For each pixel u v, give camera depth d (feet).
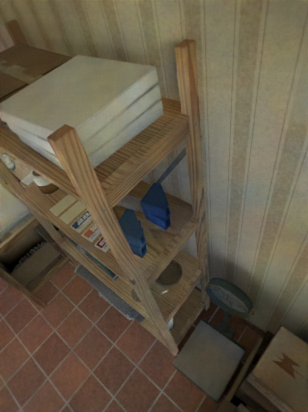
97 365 5.368
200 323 5.292
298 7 1.456
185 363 4.899
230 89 2.062
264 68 1.789
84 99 1.878
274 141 2.117
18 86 2.333
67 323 6.023
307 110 1.789
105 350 5.522
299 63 1.633
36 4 2.897
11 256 6.810
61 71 2.274
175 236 3.118
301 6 1.445
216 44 1.893
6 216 4.699
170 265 4.418
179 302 4.036
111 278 4.474
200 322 5.304
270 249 3.126
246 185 2.667
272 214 2.702
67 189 1.859
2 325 6.261
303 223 2.505
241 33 1.735
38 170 2.055
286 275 3.271
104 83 1.981
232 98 2.104
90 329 5.849
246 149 2.358
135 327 5.710
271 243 3.036
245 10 1.631
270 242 3.036
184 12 1.888
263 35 1.659
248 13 1.632
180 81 2.000
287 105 1.855
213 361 4.840
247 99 2.025
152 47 2.275
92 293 6.380
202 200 3.070
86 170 1.580
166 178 3.581
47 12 2.866
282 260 3.117
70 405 5.012
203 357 4.909
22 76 2.457
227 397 4.328
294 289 3.365
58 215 3.659
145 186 3.712
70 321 6.040
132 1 2.100
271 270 3.417
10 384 5.425
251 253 3.456
